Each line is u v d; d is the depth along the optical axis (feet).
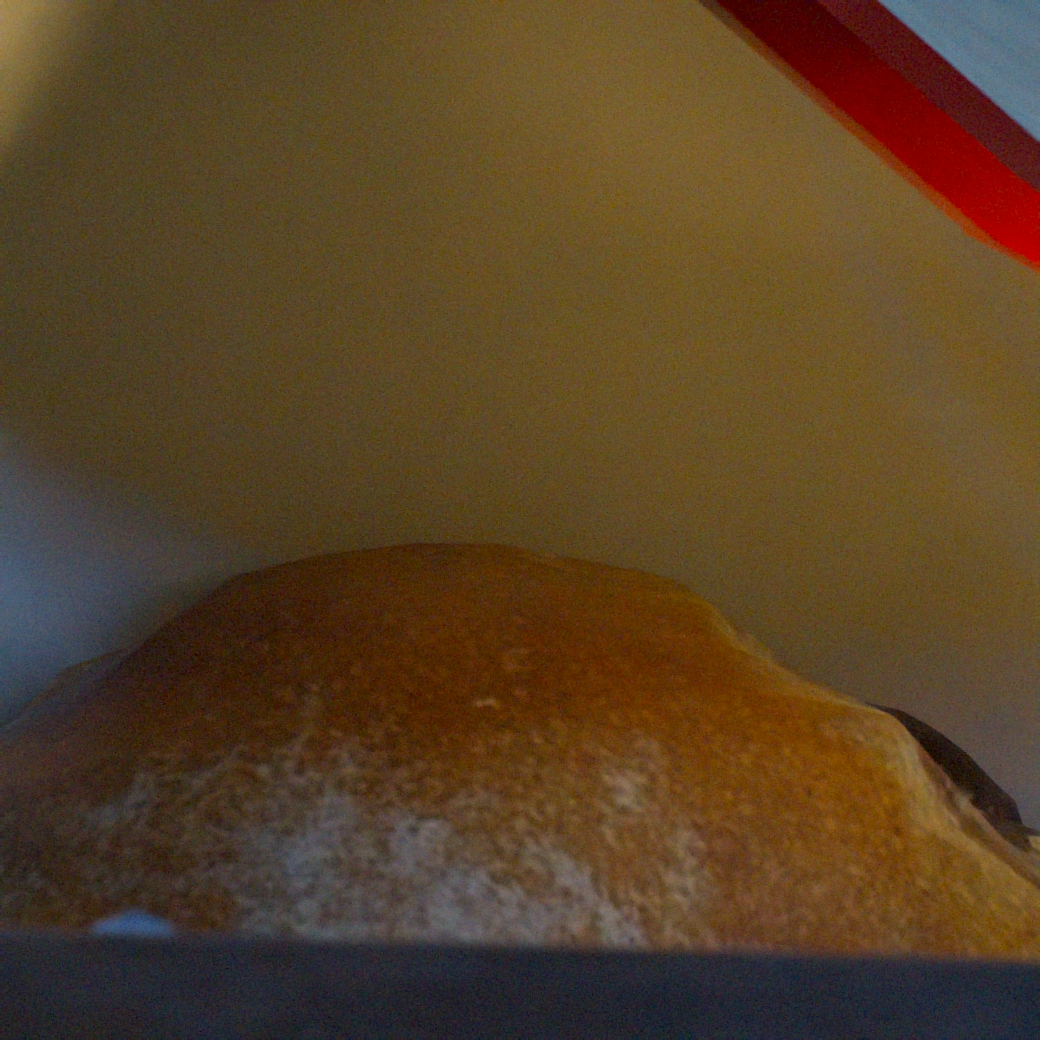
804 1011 0.189
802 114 0.617
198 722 0.502
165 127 0.590
